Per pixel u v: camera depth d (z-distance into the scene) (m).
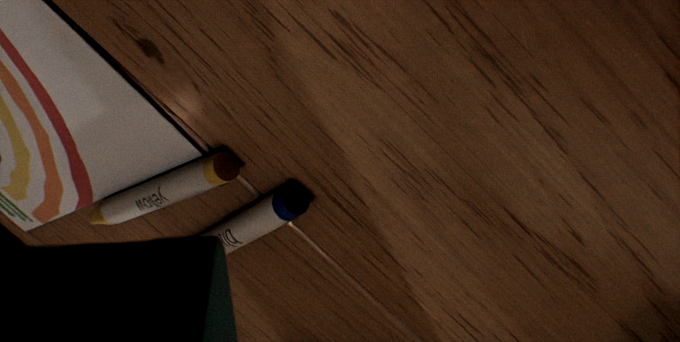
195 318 0.064
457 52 0.185
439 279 0.250
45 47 0.263
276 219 0.252
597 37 0.165
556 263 0.219
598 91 0.174
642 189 0.187
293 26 0.204
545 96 0.181
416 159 0.217
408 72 0.196
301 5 0.198
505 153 0.200
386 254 0.255
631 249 0.202
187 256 0.069
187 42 0.229
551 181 0.199
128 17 0.233
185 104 0.250
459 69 0.188
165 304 0.065
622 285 0.213
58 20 0.249
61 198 0.337
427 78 0.195
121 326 0.064
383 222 0.244
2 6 0.258
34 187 0.342
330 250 0.269
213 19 0.217
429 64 0.191
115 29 0.240
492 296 0.243
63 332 0.064
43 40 0.260
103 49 0.253
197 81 0.239
